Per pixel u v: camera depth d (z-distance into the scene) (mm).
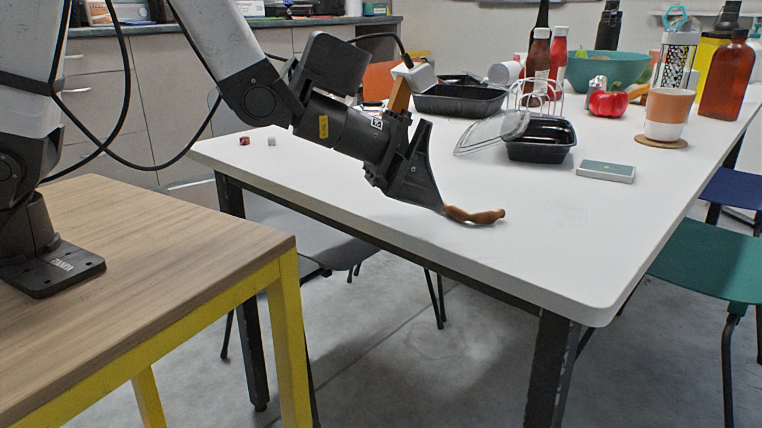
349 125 538
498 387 1331
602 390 1321
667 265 1100
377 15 3295
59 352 378
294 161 870
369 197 713
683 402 1282
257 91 484
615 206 683
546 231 609
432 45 3922
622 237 594
